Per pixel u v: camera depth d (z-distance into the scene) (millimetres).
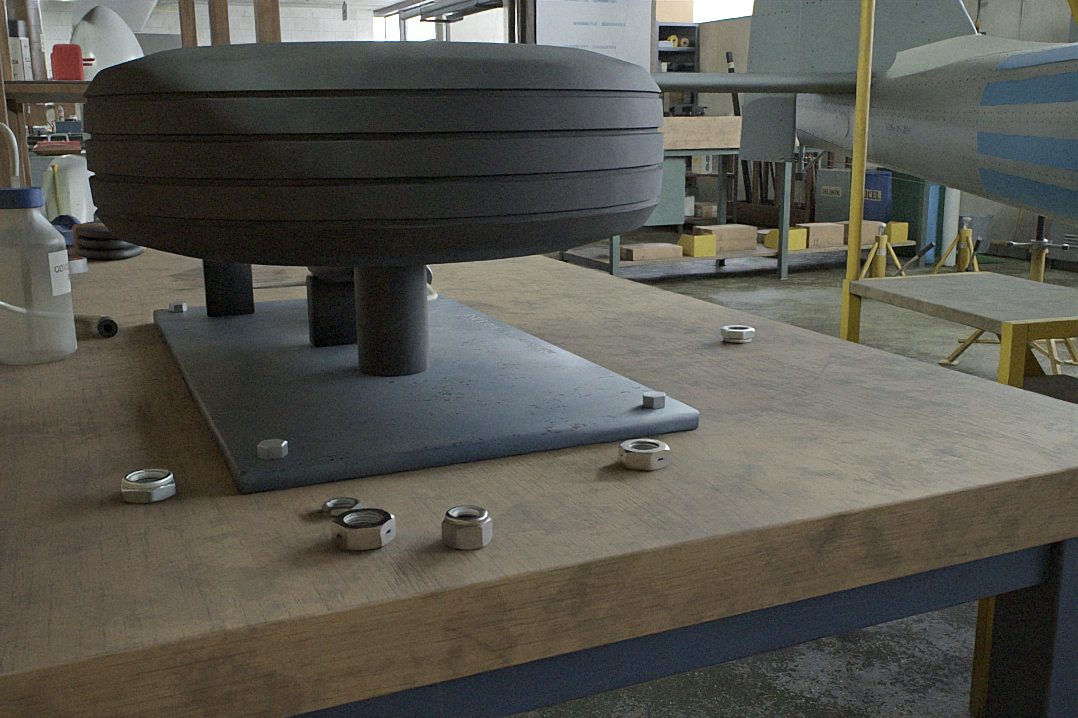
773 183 9741
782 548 481
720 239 6751
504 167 542
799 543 485
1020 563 599
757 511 493
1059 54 2946
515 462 566
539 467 558
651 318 961
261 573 431
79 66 2413
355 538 450
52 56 2636
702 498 510
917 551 516
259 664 391
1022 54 3125
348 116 517
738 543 470
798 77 3644
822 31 4087
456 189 534
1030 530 546
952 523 522
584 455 577
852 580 502
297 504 508
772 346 841
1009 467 550
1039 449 579
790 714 1865
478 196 539
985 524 531
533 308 1017
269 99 519
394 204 529
